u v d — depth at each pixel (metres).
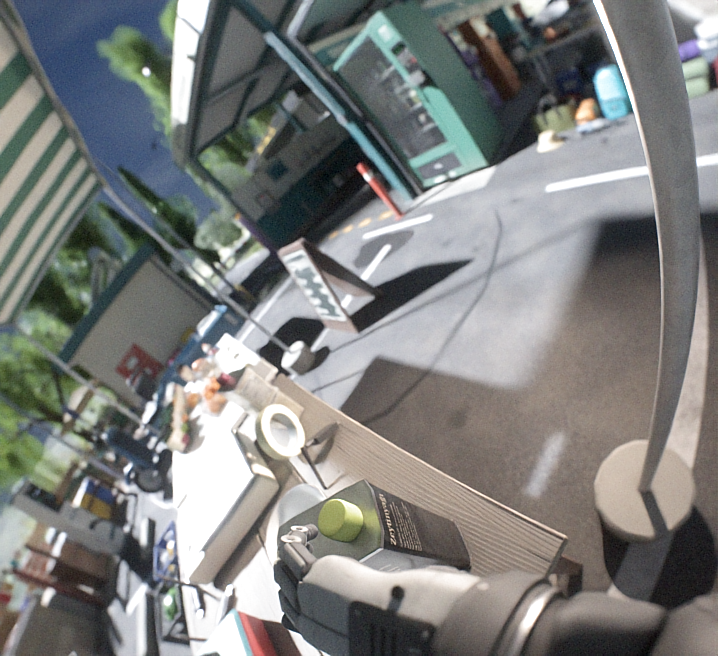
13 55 0.417
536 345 1.160
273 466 0.621
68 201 1.244
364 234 3.860
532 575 0.078
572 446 0.809
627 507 0.490
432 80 2.138
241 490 0.509
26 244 1.039
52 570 2.023
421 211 3.062
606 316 0.986
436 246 2.330
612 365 0.863
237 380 0.608
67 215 1.328
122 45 8.762
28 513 1.953
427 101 2.361
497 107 3.807
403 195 3.487
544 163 2.014
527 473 0.861
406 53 2.022
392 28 1.866
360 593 0.099
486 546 0.263
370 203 4.876
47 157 0.846
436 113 2.416
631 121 1.518
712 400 0.541
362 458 0.475
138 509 3.142
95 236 9.770
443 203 2.816
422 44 2.037
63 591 1.808
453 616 0.073
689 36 1.529
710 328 0.636
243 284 9.472
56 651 1.232
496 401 1.134
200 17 2.004
